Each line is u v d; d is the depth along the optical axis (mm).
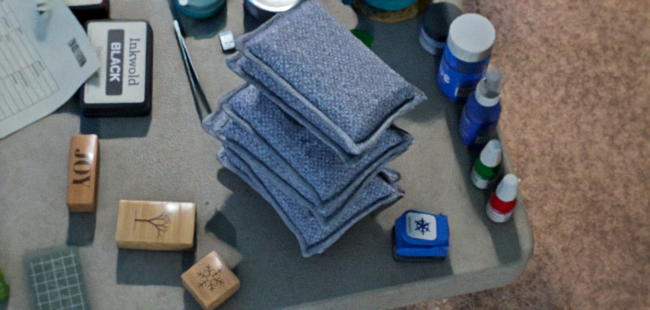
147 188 1168
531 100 2073
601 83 2093
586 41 2127
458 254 1152
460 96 1203
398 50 1244
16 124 1190
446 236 1119
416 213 1118
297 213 1115
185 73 1222
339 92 1018
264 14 1235
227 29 1246
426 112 1215
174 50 1233
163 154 1184
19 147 1180
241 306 1122
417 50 1245
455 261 1149
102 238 1144
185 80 1219
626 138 2050
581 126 2056
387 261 1146
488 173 1151
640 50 2124
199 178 1174
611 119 2064
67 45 1217
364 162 1069
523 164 2022
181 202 1163
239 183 1174
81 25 1241
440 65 1196
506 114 2060
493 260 1151
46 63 1218
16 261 1131
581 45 2123
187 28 1244
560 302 1922
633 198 2004
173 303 1120
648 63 2114
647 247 1968
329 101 1011
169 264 1136
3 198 1157
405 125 1208
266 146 1070
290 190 1081
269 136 1069
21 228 1145
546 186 2006
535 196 1998
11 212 1152
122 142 1187
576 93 2083
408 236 1106
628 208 1996
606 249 1964
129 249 1141
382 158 1076
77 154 1152
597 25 2142
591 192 2005
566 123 2057
